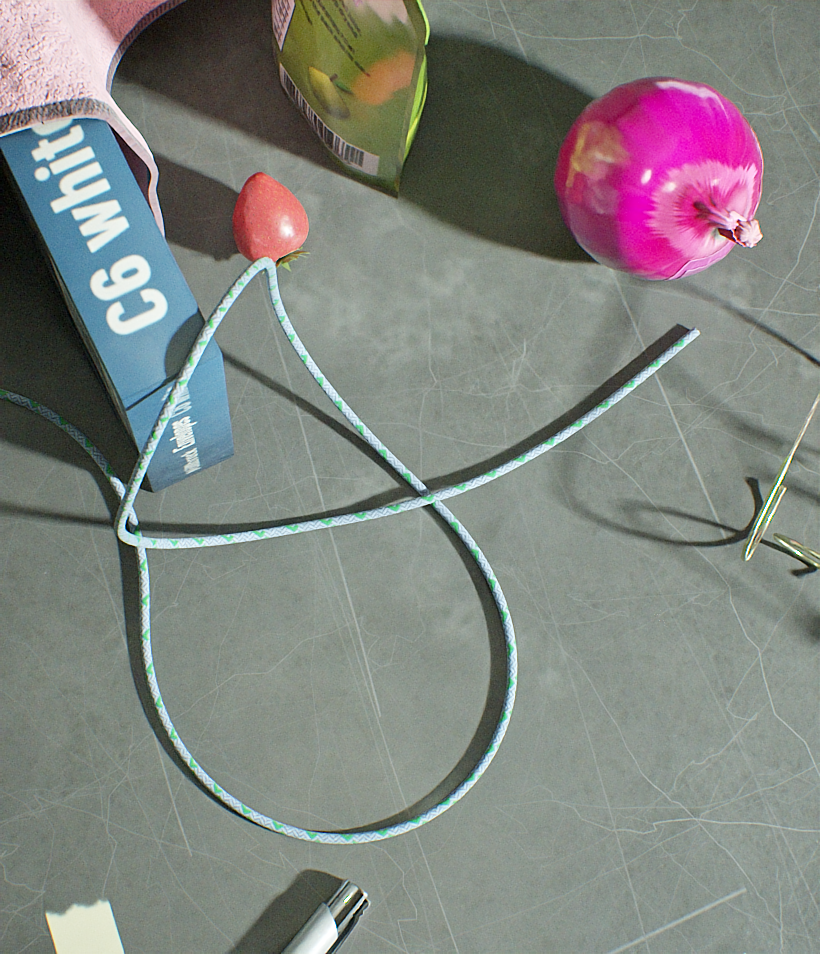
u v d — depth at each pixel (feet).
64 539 2.020
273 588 2.023
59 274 1.685
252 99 2.129
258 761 1.987
